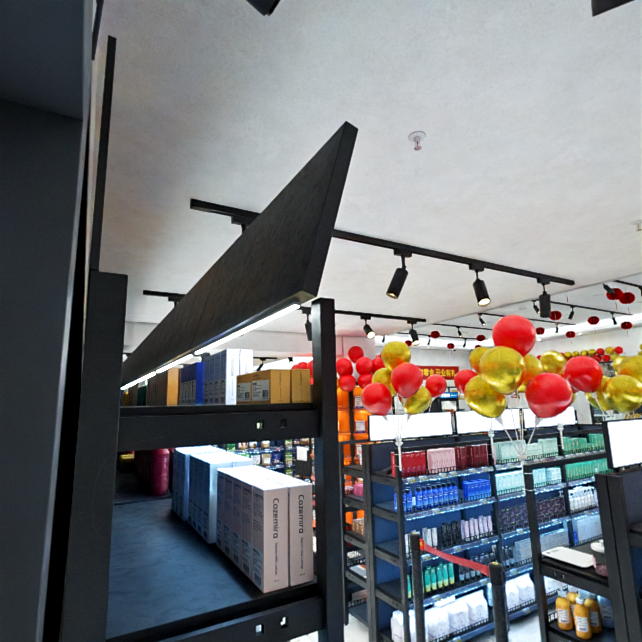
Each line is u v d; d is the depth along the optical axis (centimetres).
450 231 235.6
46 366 24.2
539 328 1099.6
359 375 552.8
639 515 184.2
